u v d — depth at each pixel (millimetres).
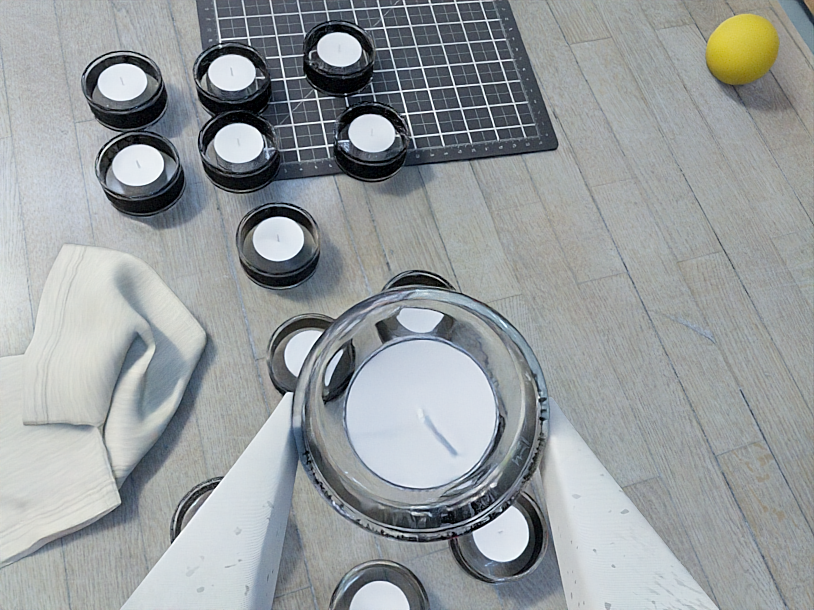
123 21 638
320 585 468
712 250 613
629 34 706
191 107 609
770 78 705
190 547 143
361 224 582
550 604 480
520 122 641
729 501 524
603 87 674
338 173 598
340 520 486
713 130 669
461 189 608
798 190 651
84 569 455
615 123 658
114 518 470
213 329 531
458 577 480
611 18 712
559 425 180
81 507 461
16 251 537
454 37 673
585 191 622
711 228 623
